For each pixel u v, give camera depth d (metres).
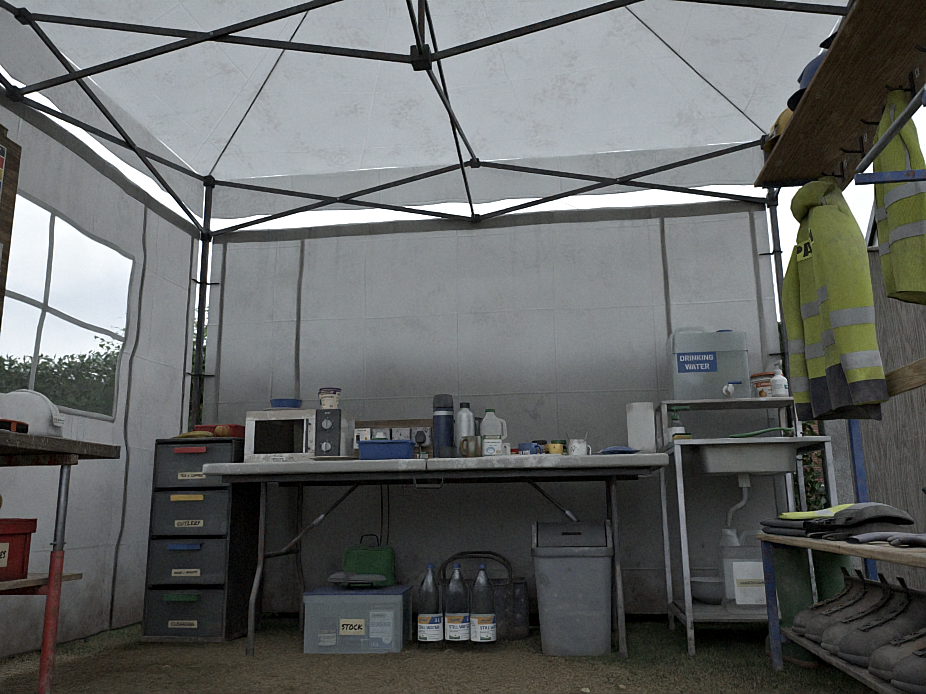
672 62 3.561
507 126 3.848
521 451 3.423
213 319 4.112
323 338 3.994
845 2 2.853
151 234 3.717
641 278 3.863
